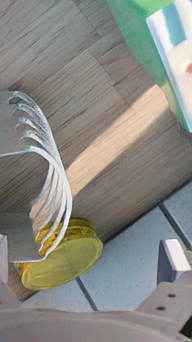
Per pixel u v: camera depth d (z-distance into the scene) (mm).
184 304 136
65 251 430
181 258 188
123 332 81
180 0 207
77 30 288
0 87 294
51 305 494
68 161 376
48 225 425
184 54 233
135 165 422
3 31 265
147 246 475
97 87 332
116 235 497
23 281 434
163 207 487
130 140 393
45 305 497
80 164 386
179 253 193
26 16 265
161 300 138
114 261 483
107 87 337
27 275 429
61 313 142
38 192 387
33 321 84
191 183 480
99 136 372
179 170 463
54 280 461
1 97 291
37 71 298
